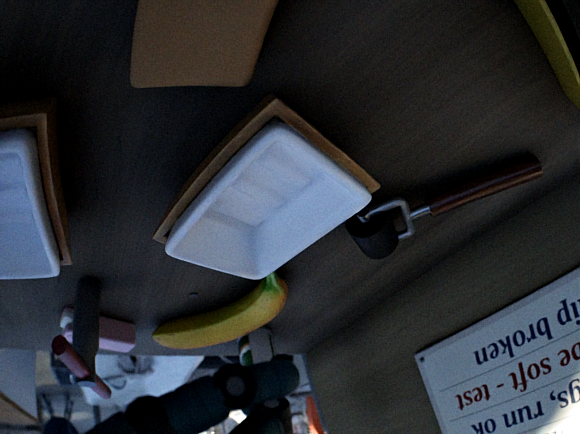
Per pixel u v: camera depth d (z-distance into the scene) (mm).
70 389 2042
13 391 429
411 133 219
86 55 63
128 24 66
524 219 380
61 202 108
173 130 138
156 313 294
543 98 216
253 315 322
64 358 129
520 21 146
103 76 81
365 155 225
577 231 341
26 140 50
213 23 76
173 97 119
